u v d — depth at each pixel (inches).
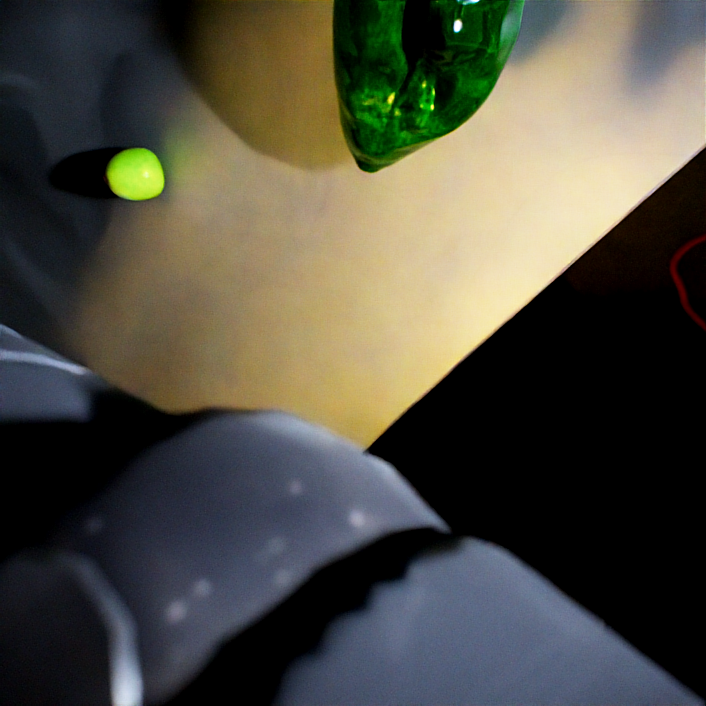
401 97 10.72
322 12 12.65
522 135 11.82
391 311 14.41
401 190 13.24
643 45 10.57
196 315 17.18
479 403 35.51
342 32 10.50
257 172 14.64
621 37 10.66
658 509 38.17
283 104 13.73
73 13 15.30
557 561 31.68
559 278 48.84
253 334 16.53
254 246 15.46
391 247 13.82
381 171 13.28
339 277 14.70
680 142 10.82
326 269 14.78
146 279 17.51
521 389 38.20
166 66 14.69
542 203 12.09
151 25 14.48
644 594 33.48
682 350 46.97
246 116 14.24
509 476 33.38
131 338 18.67
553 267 12.44
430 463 31.07
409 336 14.45
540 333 42.80
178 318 17.53
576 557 32.50
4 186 18.58
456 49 9.61
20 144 17.67
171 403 18.96
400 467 29.95
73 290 18.99
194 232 16.14
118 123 15.92
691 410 48.27
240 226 15.43
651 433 42.49
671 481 40.48
